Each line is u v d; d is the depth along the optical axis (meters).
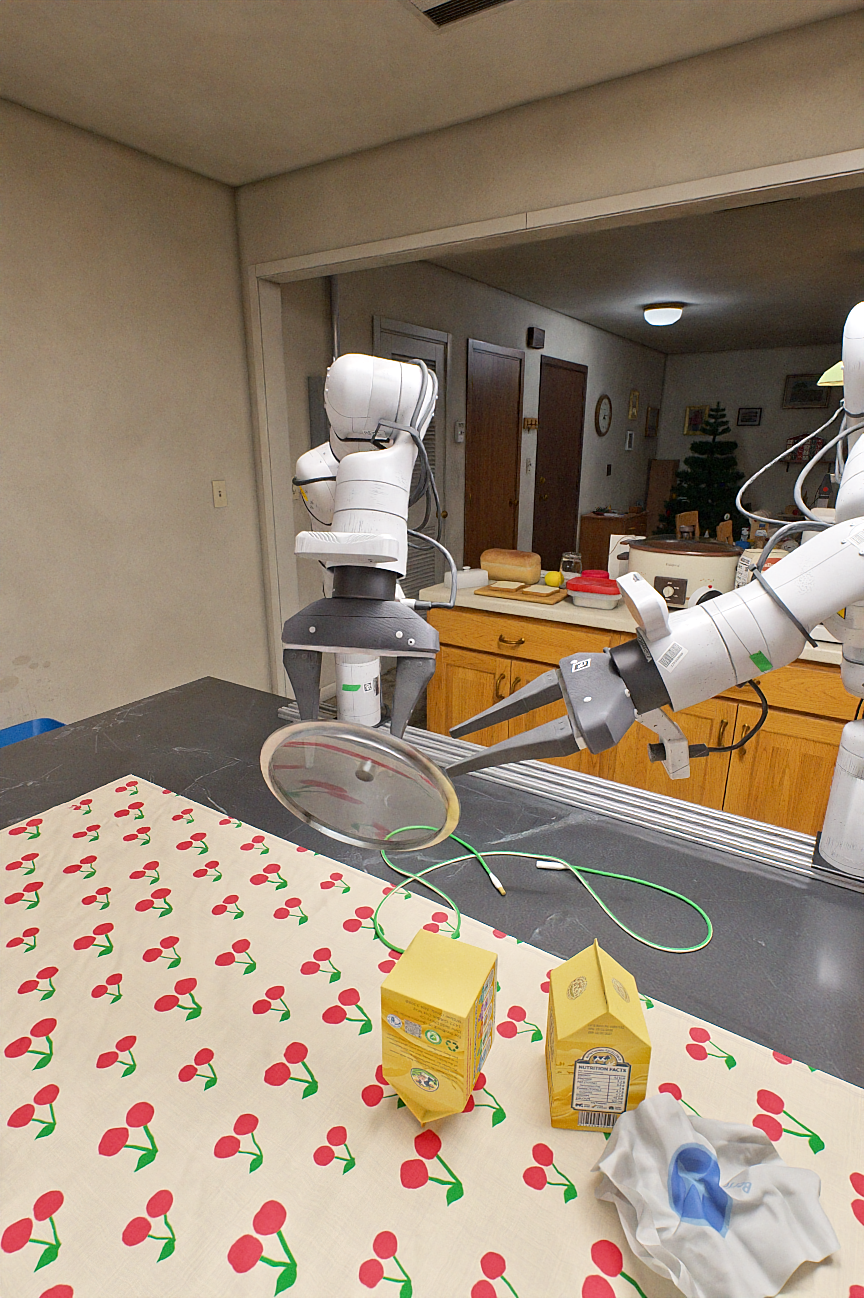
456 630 2.398
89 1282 0.497
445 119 2.203
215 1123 0.613
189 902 0.905
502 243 2.337
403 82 1.975
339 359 0.615
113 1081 0.653
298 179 2.624
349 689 1.365
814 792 1.872
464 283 4.331
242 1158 0.583
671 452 8.394
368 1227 0.532
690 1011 0.736
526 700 0.599
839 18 1.659
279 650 3.356
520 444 5.331
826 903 0.908
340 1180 0.562
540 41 1.770
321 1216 0.537
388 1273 0.503
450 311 4.253
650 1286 0.496
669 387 8.219
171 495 2.802
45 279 2.263
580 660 0.590
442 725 2.544
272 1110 0.625
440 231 2.348
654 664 0.518
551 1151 0.590
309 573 3.576
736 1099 0.637
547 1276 0.501
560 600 2.260
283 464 3.146
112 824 1.080
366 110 2.144
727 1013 0.733
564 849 1.026
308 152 2.459
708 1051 0.687
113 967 0.793
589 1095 0.593
